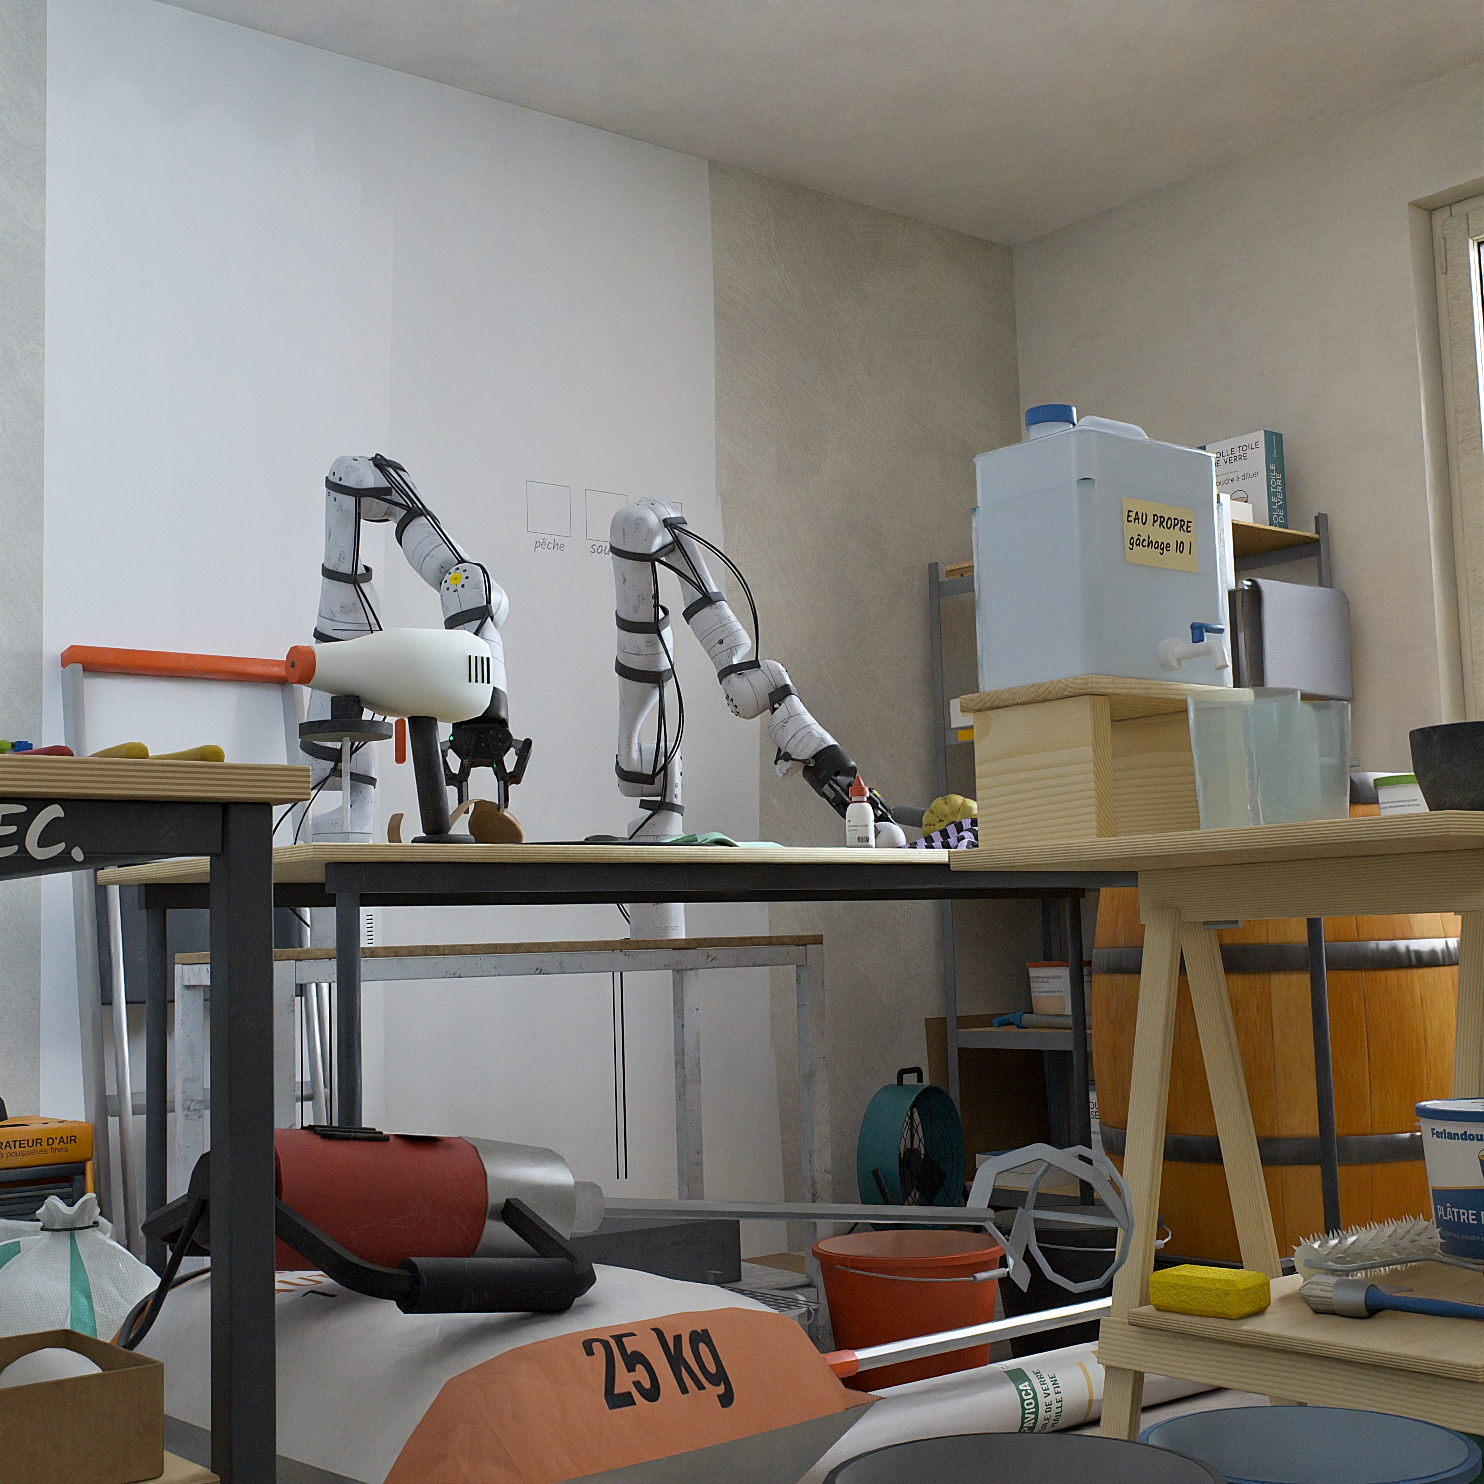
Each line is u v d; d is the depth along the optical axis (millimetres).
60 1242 1889
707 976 4329
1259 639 4153
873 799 3023
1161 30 3988
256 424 3777
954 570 4771
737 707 3097
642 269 4413
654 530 3104
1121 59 4114
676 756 3289
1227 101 4338
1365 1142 3284
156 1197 2385
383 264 3991
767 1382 1214
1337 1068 3288
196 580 3669
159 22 3734
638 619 3165
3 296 3493
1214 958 2271
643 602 3151
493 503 4100
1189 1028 3380
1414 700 4228
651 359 4403
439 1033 3896
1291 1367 1951
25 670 3451
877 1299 2815
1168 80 4222
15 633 3447
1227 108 4375
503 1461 1082
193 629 3655
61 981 3436
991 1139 4799
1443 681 4192
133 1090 3497
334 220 3929
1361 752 4324
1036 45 4037
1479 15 3965
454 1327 1181
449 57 4010
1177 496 2137
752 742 4477
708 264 4537
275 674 3694
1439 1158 2348
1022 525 2112
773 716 3069
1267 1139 3302
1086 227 5012
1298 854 1970
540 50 3991
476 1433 1089
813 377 4710
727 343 4550
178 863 2240
